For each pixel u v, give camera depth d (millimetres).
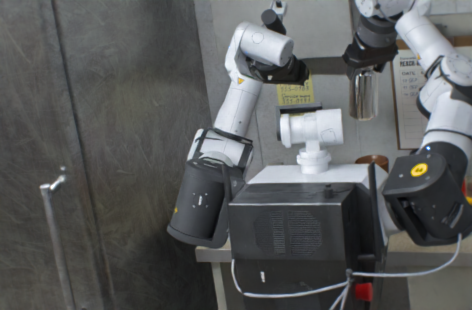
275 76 2357
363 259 1848
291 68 2372
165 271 2633
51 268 2309
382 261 1949
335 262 1773
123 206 2415
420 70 2677
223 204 1985
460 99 1984
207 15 2847
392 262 2423
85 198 2242
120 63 2412
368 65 2325
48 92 2147
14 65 2149
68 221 2249
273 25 2264
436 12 2651
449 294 2423
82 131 2236
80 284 2300
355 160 2867
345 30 2583
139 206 2496
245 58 2326
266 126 2913
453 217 1858
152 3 2585
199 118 2865
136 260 2475
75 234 2256
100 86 2316
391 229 1886
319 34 2607
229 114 2275
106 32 2348
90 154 2267
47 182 2229
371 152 2844
